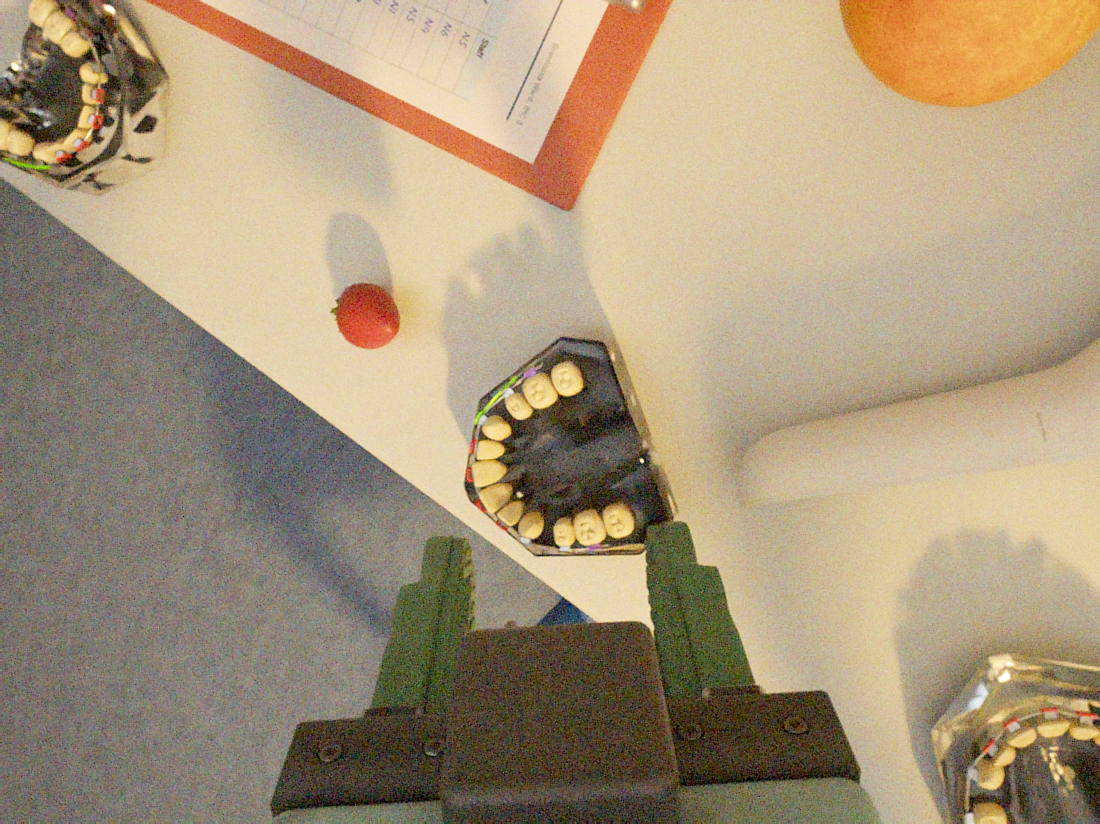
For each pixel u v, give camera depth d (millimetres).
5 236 1504
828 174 294
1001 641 290
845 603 302
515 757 122
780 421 304
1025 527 286
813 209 296
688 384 312
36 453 1520
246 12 343
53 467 1512
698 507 314
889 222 290
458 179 329
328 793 147
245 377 1398
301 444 1379
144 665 1490
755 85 298
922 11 228
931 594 295
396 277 339
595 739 124
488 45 318
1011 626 289
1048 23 226
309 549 1389
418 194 334
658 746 122
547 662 139
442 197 331
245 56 349
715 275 306
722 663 184
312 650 1400
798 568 306
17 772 1582
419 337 338
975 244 284
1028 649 288
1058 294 278
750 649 312
